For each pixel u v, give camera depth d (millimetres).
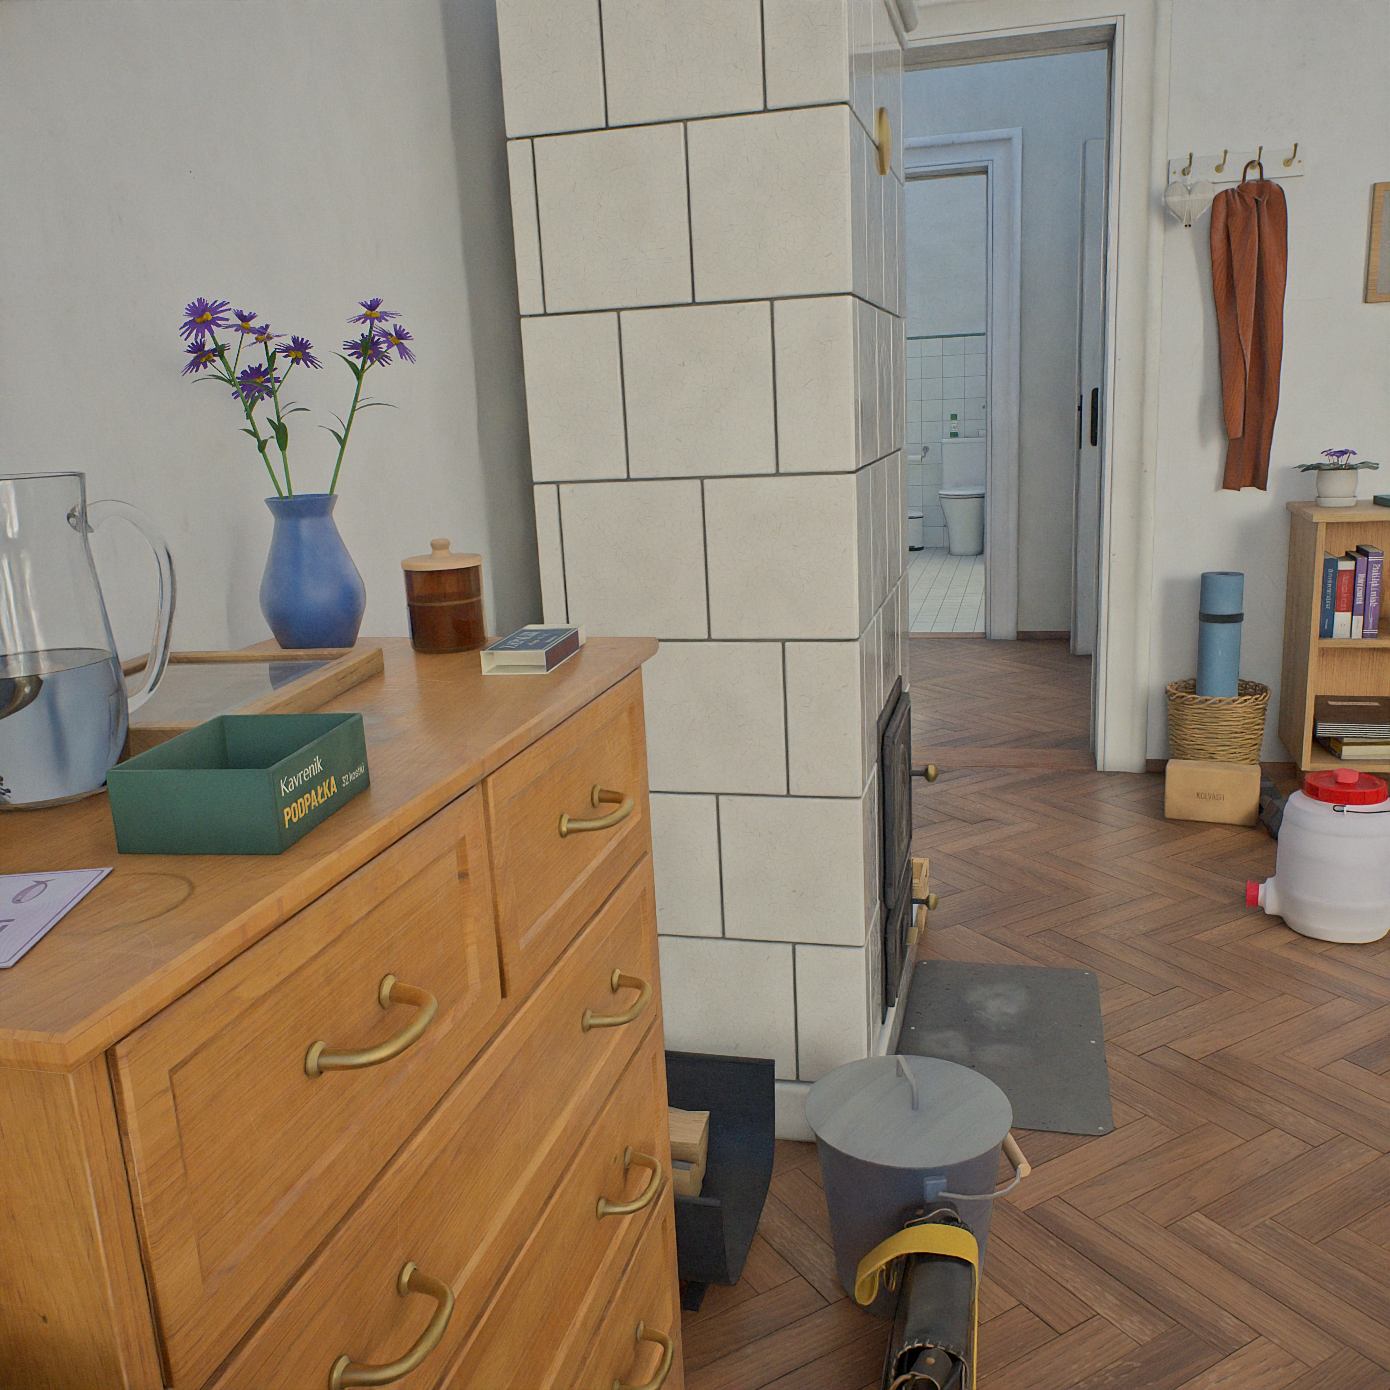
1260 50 3310
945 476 9119
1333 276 3392
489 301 2031
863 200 1794
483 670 1170
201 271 1328
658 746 1919
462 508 1944
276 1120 679
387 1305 801
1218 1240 1737
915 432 9271
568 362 1813
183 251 1300
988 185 5453
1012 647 5708
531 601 2218
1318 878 2572
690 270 1743
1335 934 2589
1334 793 2559
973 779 3823
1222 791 3314
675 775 1924
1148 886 2955
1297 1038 2251
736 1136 1886
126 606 1224
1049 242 5464
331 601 1274
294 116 1491
